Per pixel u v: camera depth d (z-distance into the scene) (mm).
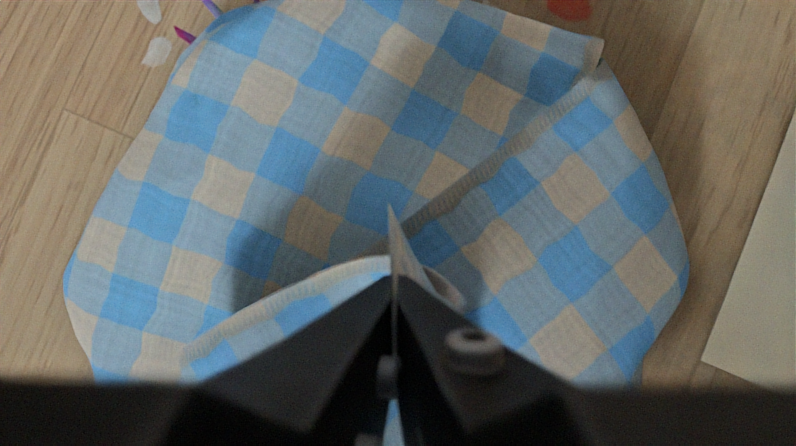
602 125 151
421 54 158
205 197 156
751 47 178
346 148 149
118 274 160
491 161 146
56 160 184
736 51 178
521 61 160
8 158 185
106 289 161
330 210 150
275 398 52
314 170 151
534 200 144
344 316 77
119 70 186
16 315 181
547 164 148
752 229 172
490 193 143
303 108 152
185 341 166
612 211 146
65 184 184
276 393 53
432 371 60
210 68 150
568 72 160
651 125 178
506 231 141
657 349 172
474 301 139
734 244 174
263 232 157
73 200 183
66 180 184
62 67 187
